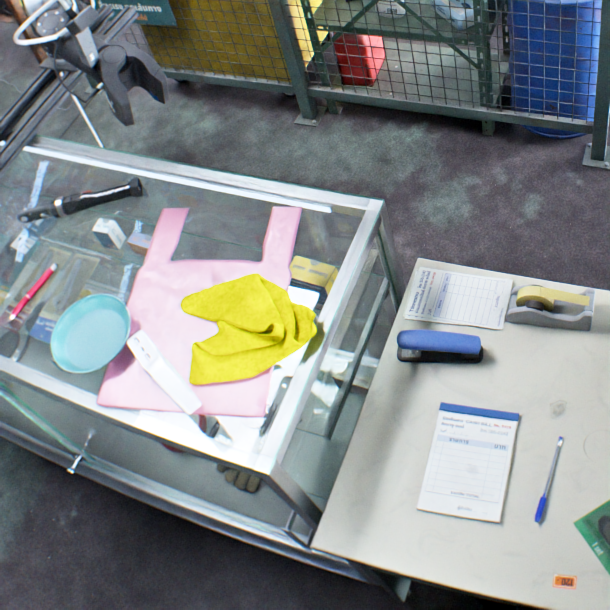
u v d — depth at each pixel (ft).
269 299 3.479
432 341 3.824
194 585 5.159
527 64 7.611
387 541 3.231
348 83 8.977
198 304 3.526
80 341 3.385
